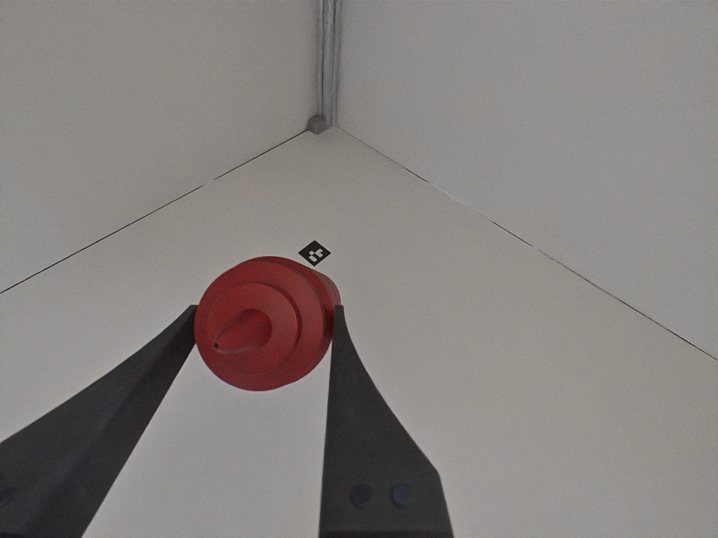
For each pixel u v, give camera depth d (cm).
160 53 45.0
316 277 14.4
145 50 43.5
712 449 43.1
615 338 51.2
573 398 45.4
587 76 41.5
